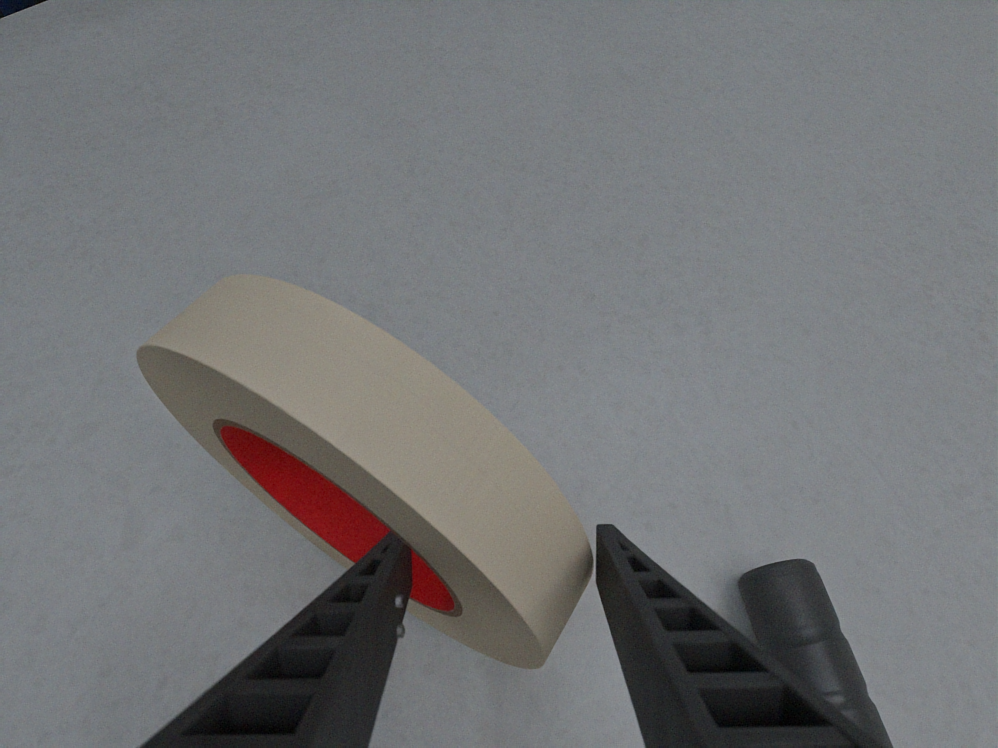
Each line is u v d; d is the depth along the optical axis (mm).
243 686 82
